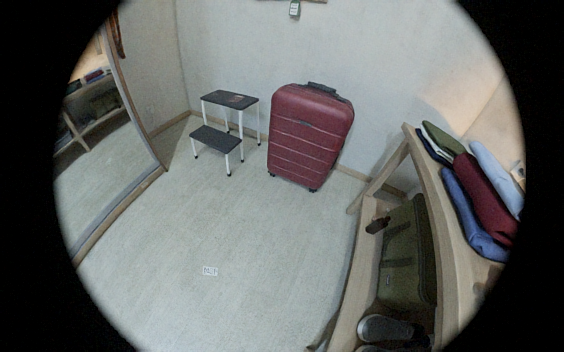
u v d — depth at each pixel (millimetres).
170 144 1198
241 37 829
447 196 240
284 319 515
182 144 1223
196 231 745
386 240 575
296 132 729
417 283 296
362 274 498
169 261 586
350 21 559
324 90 731
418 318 336
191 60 1095
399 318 352
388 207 761
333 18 580
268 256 734
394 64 615
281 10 631
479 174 166
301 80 920
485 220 123
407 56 550
